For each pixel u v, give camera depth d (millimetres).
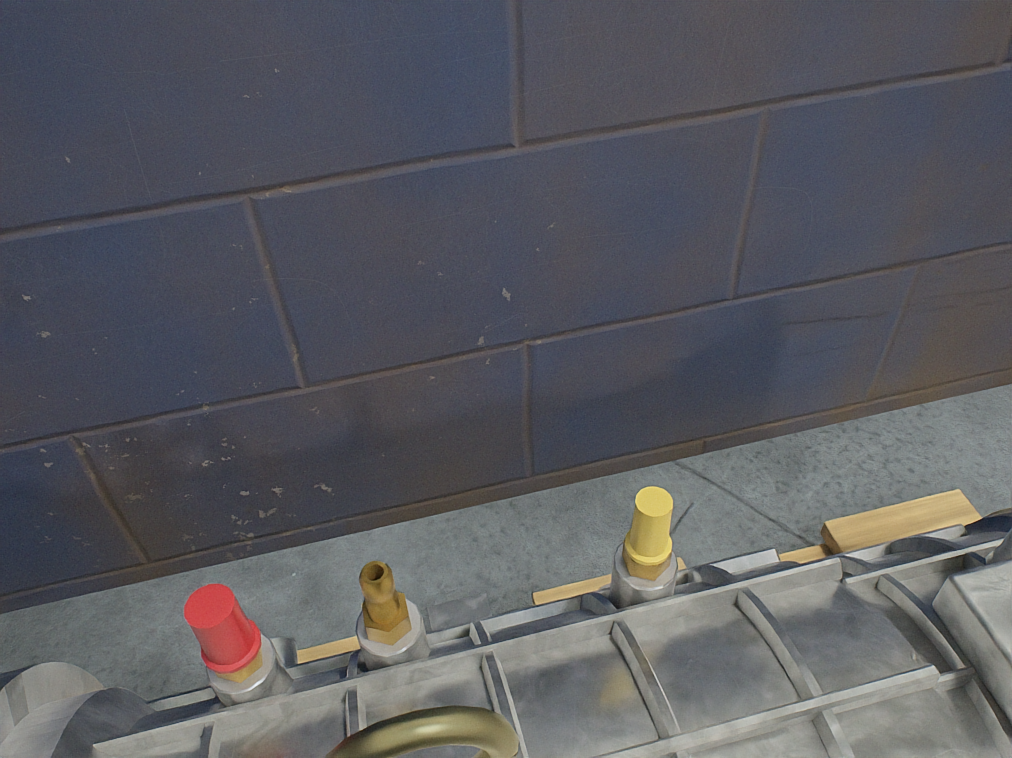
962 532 478
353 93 589
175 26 532
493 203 680
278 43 554
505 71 605
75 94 545
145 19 525
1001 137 761
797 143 711
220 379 737
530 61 604
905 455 975
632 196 708
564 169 674
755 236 772
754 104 674
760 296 829
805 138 710
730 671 355
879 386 981
